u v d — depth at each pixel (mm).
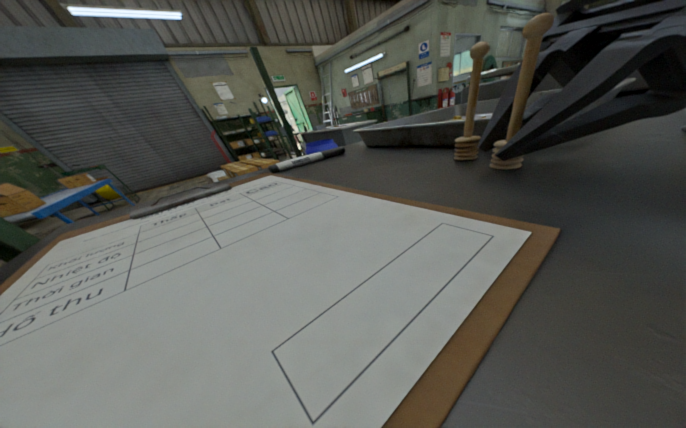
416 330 57
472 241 87
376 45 4117
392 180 184
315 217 136
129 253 137
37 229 3134
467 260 77
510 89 146
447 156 223
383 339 57
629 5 116
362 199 149
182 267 109
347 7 5491
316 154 328
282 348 59
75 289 108
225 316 74
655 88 108
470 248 83
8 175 3517
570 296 61
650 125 194
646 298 57
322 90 5721
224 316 74
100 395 57
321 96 6055
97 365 65
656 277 62
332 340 59
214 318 74
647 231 78
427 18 3276
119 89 3806
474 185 144
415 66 3824
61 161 3752
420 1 3185
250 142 5116
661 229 78
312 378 51
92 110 3726
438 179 166
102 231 191
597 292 61
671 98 101
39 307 99
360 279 78
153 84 4034
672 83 98
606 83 96
